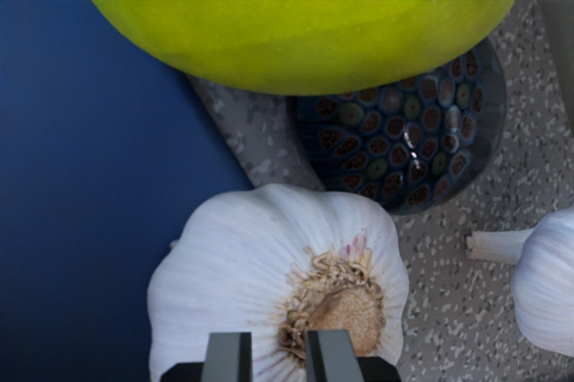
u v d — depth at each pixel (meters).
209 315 0.140
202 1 0.121
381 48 0.134
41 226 0.166
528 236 0.285
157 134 0.184
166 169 0.188
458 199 0.288
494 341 0.332
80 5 0.158
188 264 0.143
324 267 0.148
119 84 0.172
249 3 0.120
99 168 0.174
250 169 0.212
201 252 0.144
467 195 0.292
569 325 0.254
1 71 0.149
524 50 0.296
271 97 0.211
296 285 0.145
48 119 0.160
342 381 0.106
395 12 0.126
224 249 0.143
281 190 0.157
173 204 0.193
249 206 0.147
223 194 0.152
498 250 0.288
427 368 0.300
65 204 0.169
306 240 0.148
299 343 0.144
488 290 0.319
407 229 0.270
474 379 0.327
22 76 0.153
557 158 0.334
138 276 0.190
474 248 0.293
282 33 0.125
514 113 0.302
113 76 0.170
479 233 0.289
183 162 0.192
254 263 0.143
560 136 0.331
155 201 0.188
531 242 0.252
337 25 0.125
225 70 0.139
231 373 0.104
